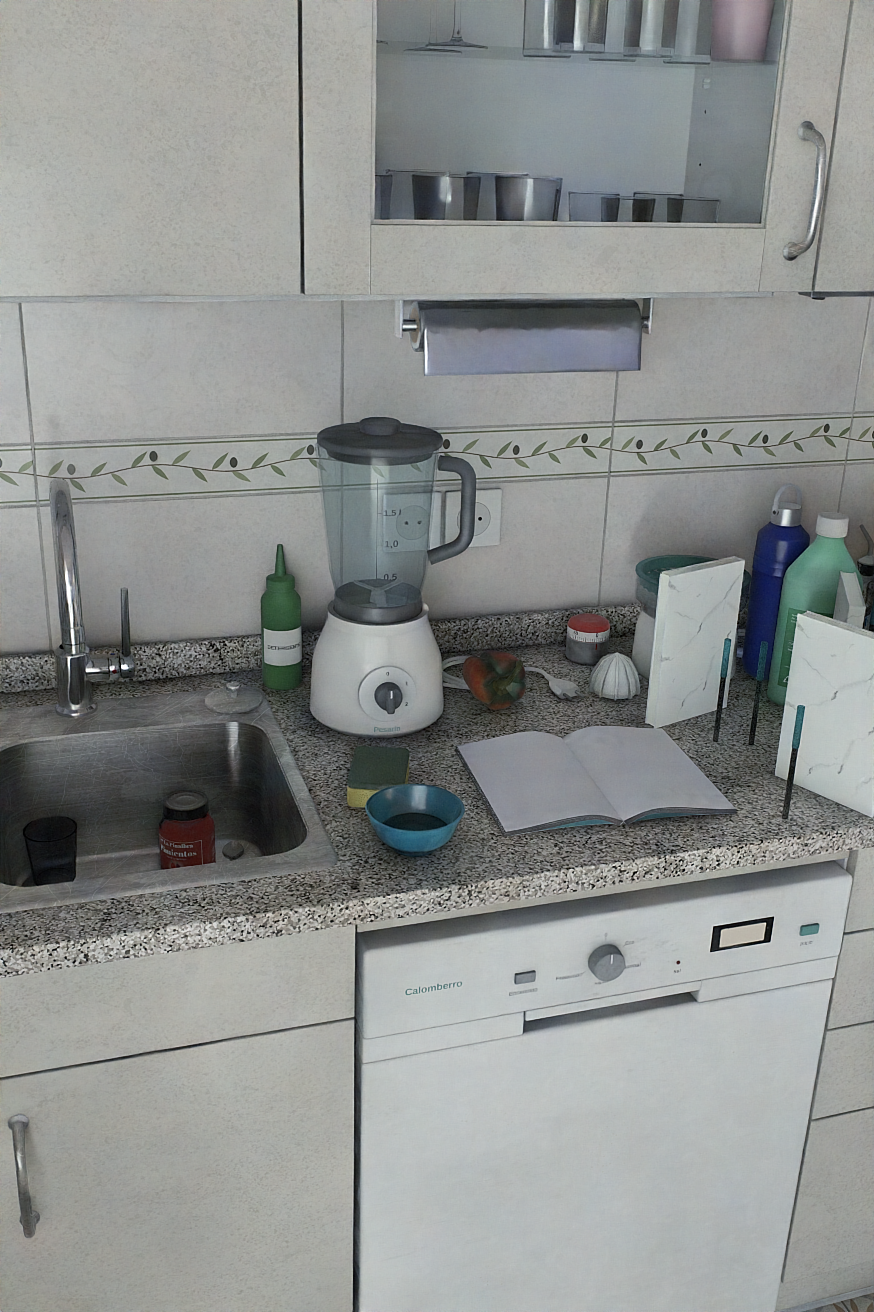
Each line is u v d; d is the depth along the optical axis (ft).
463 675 5.712
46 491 5.455
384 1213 4.951
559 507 6.204
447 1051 4.748
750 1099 5.327
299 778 4.992
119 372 5.365
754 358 6.221
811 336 6.269
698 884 4.927
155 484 5.582
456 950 4.569
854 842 4.819
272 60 4.105
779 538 5.781
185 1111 4.520
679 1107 5.219
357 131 4.261
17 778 5.256
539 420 6.007
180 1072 4.452
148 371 5.398
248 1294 4.927
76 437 5.410
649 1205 5.382
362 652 5.229
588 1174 5.205
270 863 4.427
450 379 5.805
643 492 6.310
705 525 6.485
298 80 4.210
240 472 5.674
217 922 4.120
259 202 4.251
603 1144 5.168
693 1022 5.066
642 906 4.776
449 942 4.549
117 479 5.526
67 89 3.963
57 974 4.166
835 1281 6.339
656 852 4.587
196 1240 4.751
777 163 4.739
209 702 5.579
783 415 6.389
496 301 5.220
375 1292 5.093
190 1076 4.471
